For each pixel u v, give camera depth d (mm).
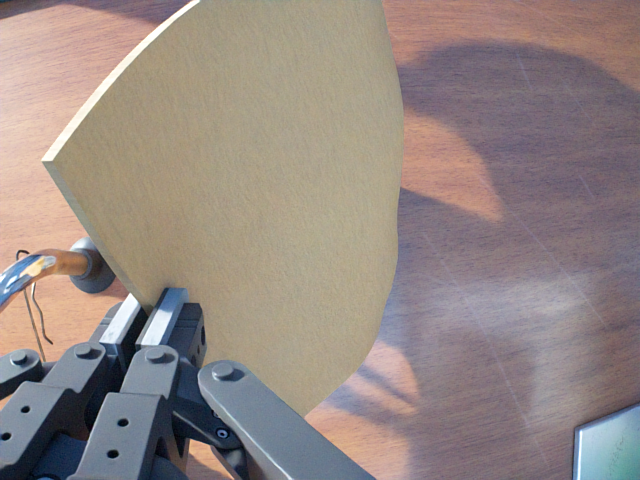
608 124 326
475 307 304
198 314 144
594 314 313
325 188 212
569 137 321
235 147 171
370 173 229
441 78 314
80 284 278
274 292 213
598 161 322
